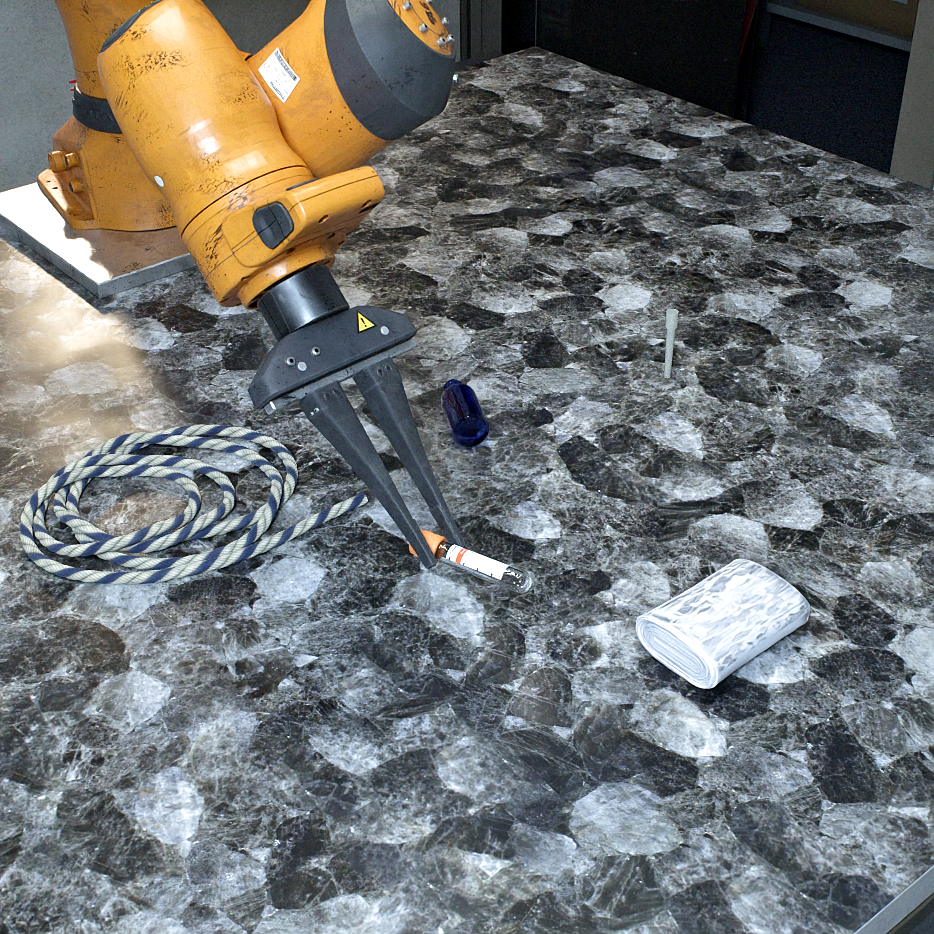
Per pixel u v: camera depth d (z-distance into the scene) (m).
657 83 3.258
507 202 1.677
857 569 1.115
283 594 1.097
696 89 3.243
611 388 1.337
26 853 0.895
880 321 1.435
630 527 1.162
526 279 1.518
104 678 1.023
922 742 0.965
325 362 0.861
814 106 4.161
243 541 1.137
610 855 0.889
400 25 0.877
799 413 1.298
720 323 1.436
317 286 0.864
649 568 1.118
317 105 0.898
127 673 1.027
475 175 1.741
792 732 0.973
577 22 3.229
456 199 1.685
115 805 0.926
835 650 1.039
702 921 0.848
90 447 1.265
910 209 1.648
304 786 0.937
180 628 1.066
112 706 1.000
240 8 2.590
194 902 0.863
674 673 1.021
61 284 1.518
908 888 0.869
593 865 0.882
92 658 1.041
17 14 2.321
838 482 1.210
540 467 1.233
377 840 0.900
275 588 1.103
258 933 0.844
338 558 1.133
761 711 0.989
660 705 0.995
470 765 0.951
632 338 1.413
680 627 1.004
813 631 1.056
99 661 1.038
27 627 1.069
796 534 1.152
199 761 0.957
